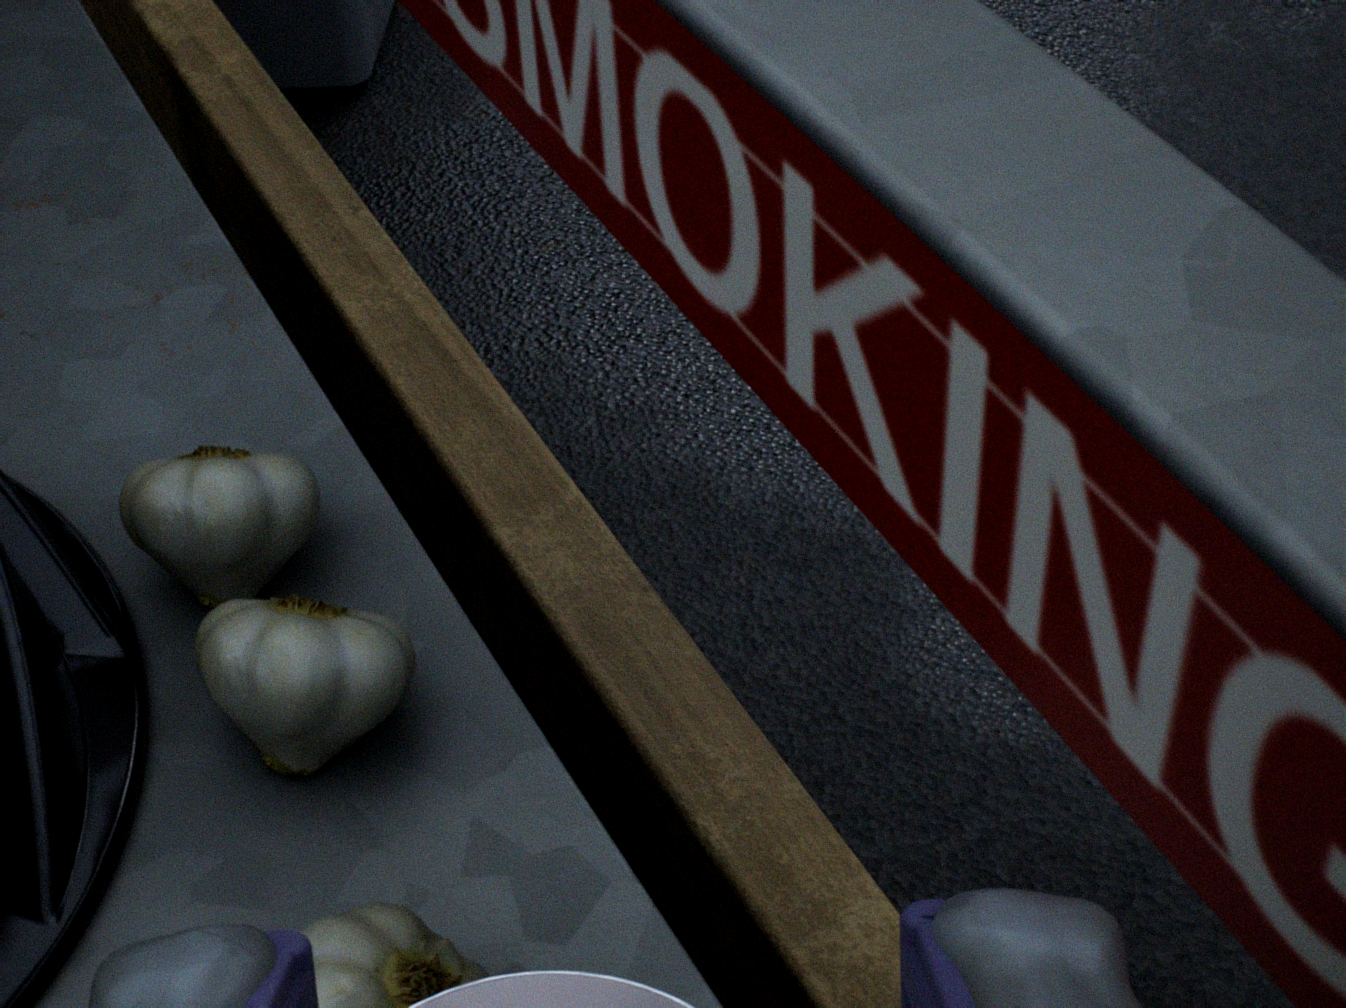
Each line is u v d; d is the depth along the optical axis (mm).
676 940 434
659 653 666
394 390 772
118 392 579
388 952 392
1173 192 165
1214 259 159
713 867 607
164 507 487
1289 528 136
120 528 537
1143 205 164
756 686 1500
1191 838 159
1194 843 159
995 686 1487
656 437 1706
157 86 1016
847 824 1403
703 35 190
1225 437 143
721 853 606
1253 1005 1274
